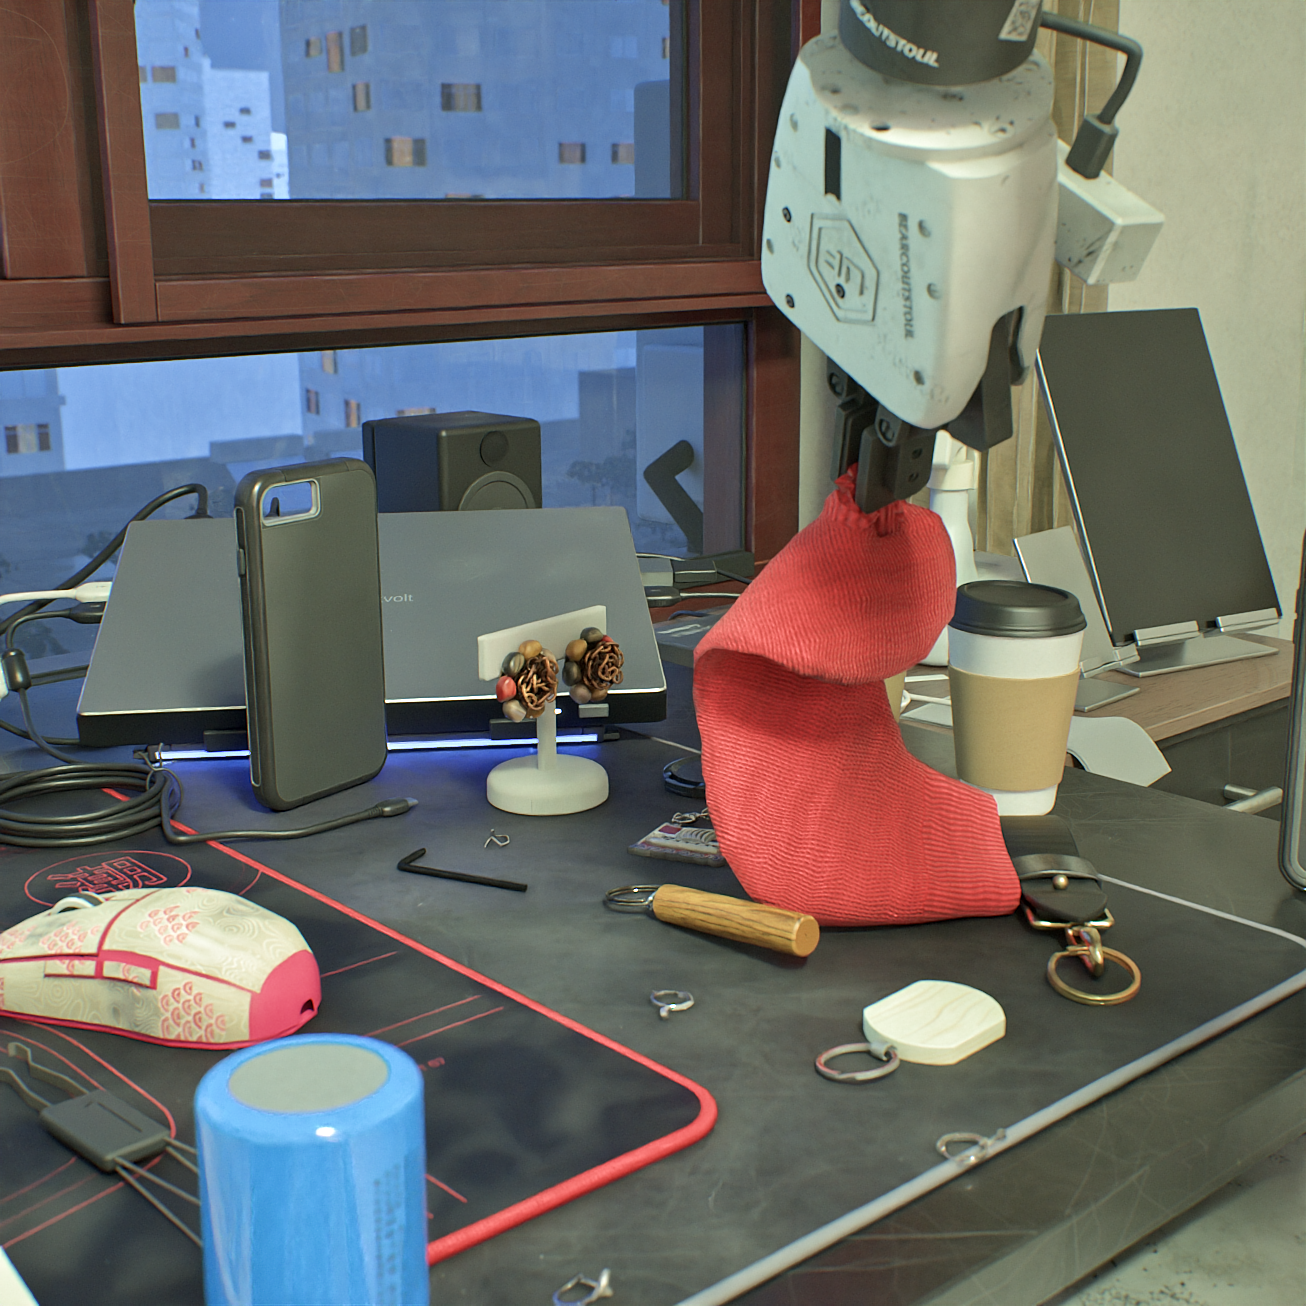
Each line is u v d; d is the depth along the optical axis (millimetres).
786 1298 493
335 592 888
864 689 725
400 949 709
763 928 696
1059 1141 574
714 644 683
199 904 648
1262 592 1363
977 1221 530
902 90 555
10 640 1038
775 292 642
